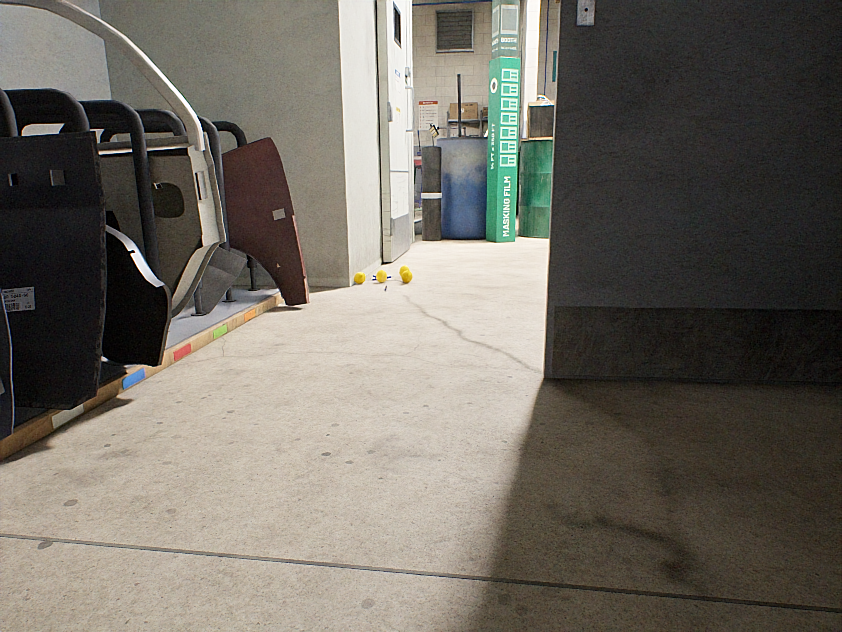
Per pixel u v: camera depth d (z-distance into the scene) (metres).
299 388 1.606
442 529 0.960
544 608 0.783
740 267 1.513
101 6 2.906
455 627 0.751
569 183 1.510
